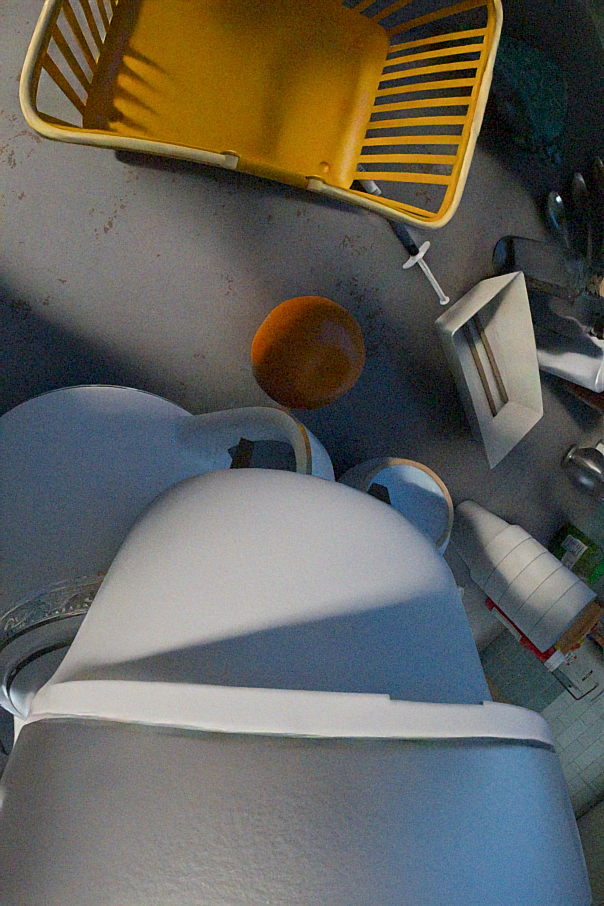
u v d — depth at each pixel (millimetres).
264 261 206
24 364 173
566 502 661
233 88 145
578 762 2981
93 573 101
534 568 337
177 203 170
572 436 516
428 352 294
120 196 155
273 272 211
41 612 88
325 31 141
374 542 62
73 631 91
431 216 149
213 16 118
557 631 292
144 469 140
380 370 282
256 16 125
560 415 460
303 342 188
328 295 233
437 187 223
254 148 167
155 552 56
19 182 129
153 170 156
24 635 85
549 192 252
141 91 129
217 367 226
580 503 724
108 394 150
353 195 125
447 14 114
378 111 165
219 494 66
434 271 258
